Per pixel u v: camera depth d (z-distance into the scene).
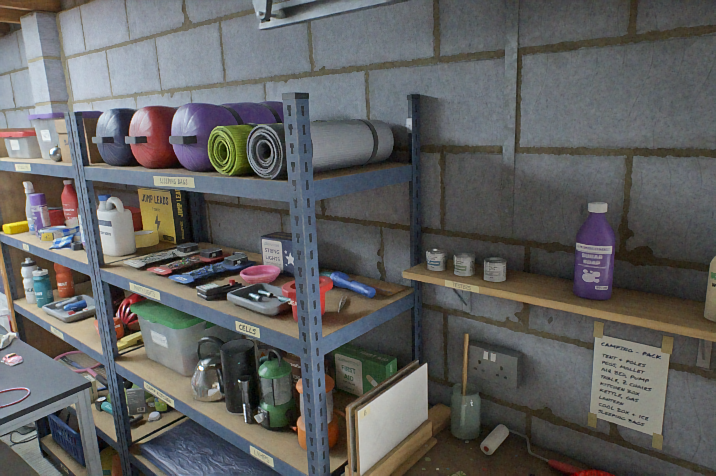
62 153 1.964
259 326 1.250
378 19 1.391
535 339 1.278
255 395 1.528
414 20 1.322
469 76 1.254
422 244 1.443
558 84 1.125
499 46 1.192
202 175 1.286
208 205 2.093
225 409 1.543
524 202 1.227
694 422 1.081
